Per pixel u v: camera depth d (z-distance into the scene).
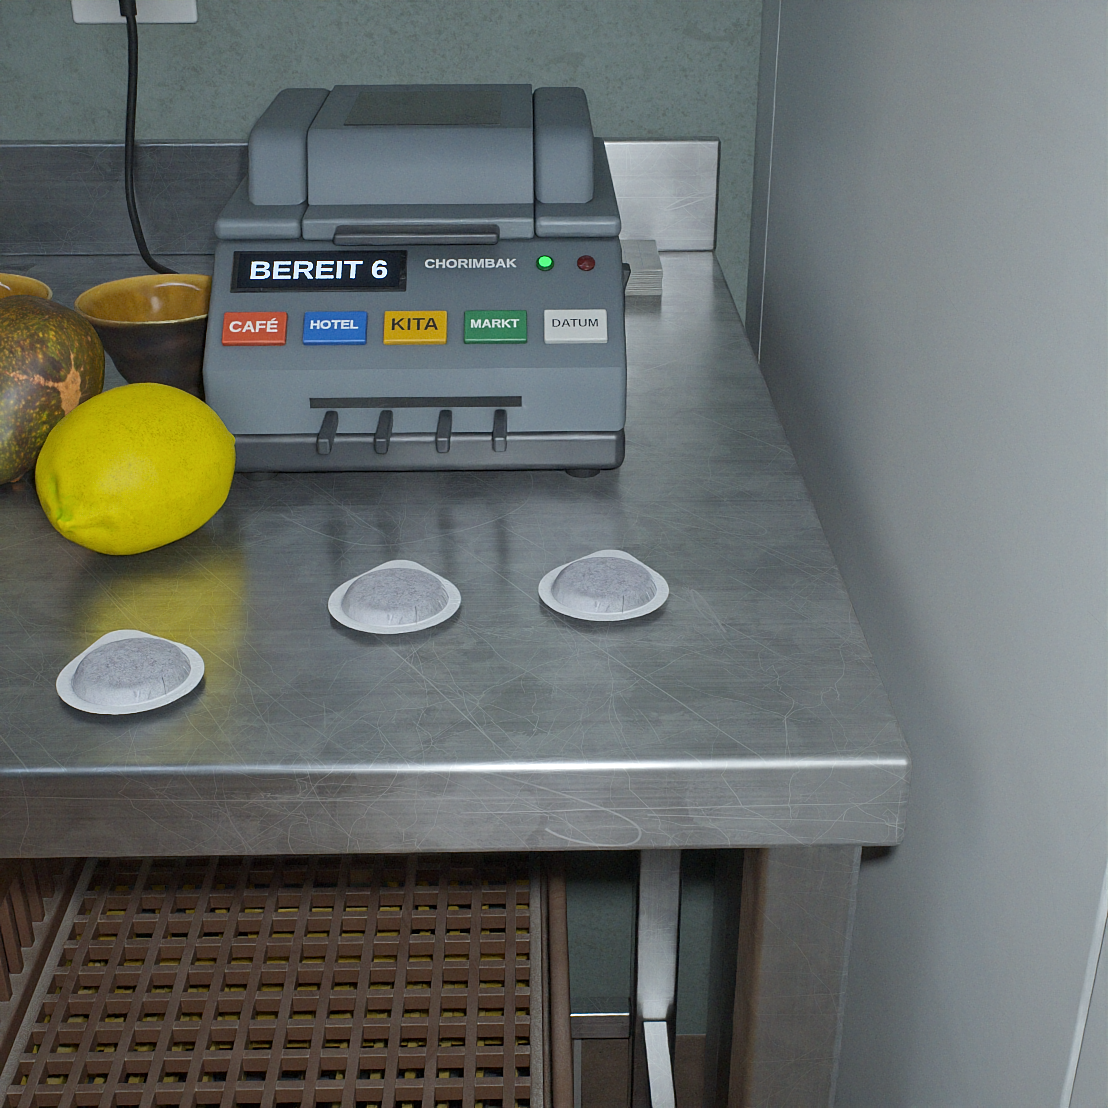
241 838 0.563
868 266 0.740
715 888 1.395
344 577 0.678
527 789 0.556
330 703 0.587
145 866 1.253
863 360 0.753
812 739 0.565
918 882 0.656
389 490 0.759
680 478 0.771
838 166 0.809
